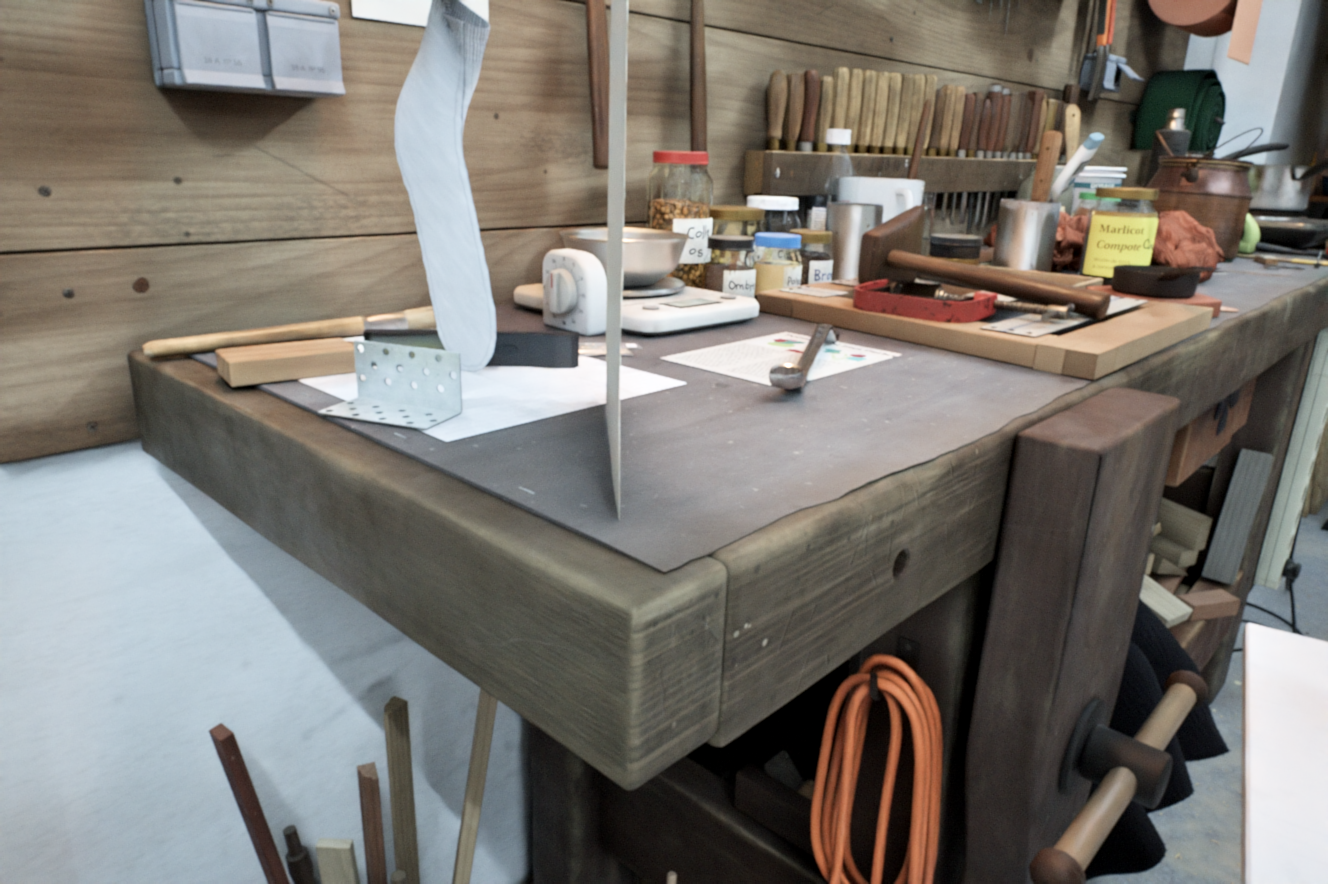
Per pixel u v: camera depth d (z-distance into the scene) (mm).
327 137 814
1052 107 1859
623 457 504
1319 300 1462
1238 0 2050
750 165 1238
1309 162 3302
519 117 959
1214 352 984
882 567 498
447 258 652
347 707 1002
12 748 762
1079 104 2059
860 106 1372
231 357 620
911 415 607
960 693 703
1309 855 376
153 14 674
